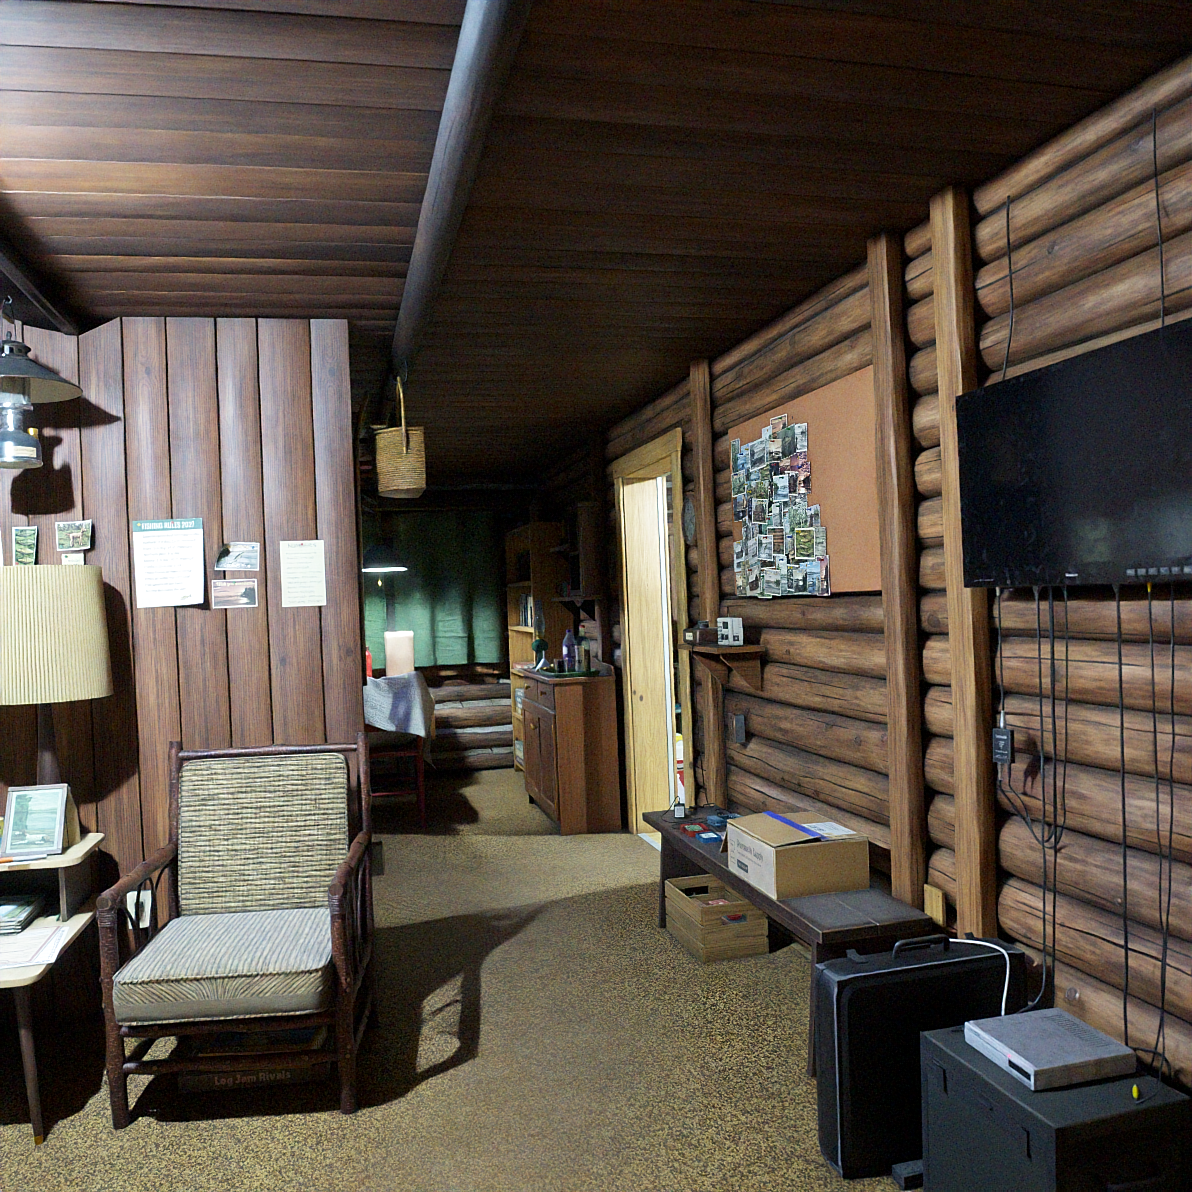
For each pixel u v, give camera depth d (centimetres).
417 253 267.4
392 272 304.1
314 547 348.1
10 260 259.4
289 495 346.4
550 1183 229.1
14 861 288.0
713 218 270.9
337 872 274.9
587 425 593.9
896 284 284.5
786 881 292.0
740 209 265.0
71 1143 251.6
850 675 335.9
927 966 229.3
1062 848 232.6
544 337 388.8
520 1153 242.4
